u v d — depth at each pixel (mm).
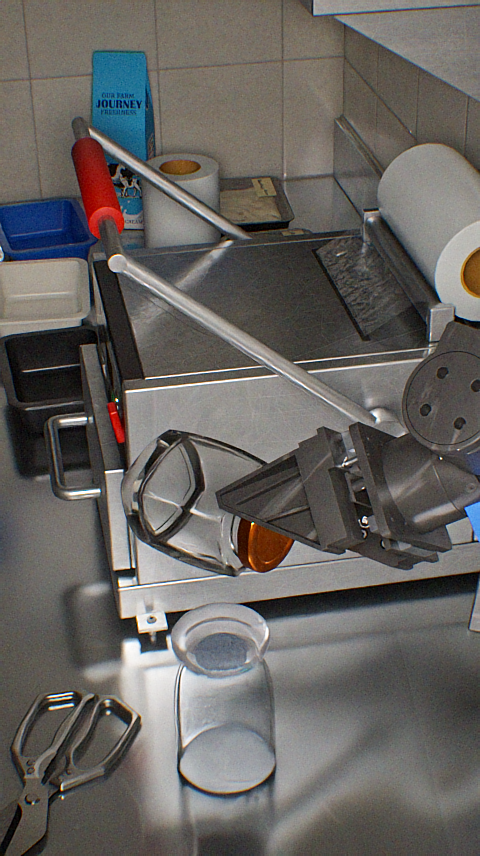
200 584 1359
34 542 1496
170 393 1246
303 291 1401
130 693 1292
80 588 1427
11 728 1255
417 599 1403
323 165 2374
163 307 1375
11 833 1141
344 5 1428
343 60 2289
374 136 2156
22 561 1467
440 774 1199
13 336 1792
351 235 1517
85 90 2234
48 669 1322
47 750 1218
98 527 1517
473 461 794
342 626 1369
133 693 1292
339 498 851
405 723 1252
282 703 1277
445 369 794
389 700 1278
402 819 1156
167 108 2274
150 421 1257
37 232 2185
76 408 1669
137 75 2109
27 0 2147
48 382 1789
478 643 1344
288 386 1266
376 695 1284
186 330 1333
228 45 2241
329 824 1153
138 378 1256
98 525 1521
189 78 2256
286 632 1362
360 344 1303
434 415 785
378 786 1188
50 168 2287
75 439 1672
